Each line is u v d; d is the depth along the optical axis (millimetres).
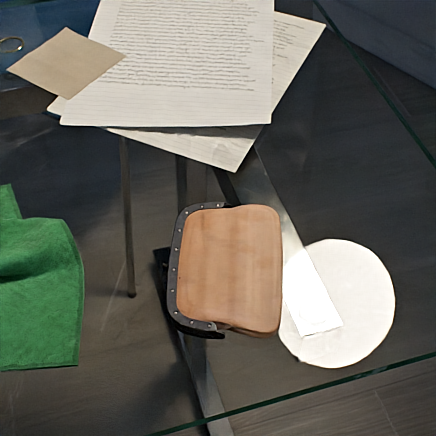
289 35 825
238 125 716
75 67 774
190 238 599
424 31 1913
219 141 699
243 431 1280
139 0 870
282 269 580
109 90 749
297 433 1279
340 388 1341
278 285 569
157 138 700
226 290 563
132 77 765
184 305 553
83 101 735
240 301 555
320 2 2125
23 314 556
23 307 560
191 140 699
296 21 845
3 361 528
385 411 1311
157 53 796
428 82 1972
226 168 673
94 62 778
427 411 1312
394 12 1956
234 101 741
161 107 732
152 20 840
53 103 733
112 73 768
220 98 743
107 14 847
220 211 619
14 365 526
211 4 866
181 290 562
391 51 2015
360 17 2037
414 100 1930
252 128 713
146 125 706
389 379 1355
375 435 1279
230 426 1237
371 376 1359
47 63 777
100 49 796
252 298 558
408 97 1938
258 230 607
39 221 603
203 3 867
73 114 721
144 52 796
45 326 549
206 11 855
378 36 2023
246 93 750
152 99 740
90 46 800
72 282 577
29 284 576
